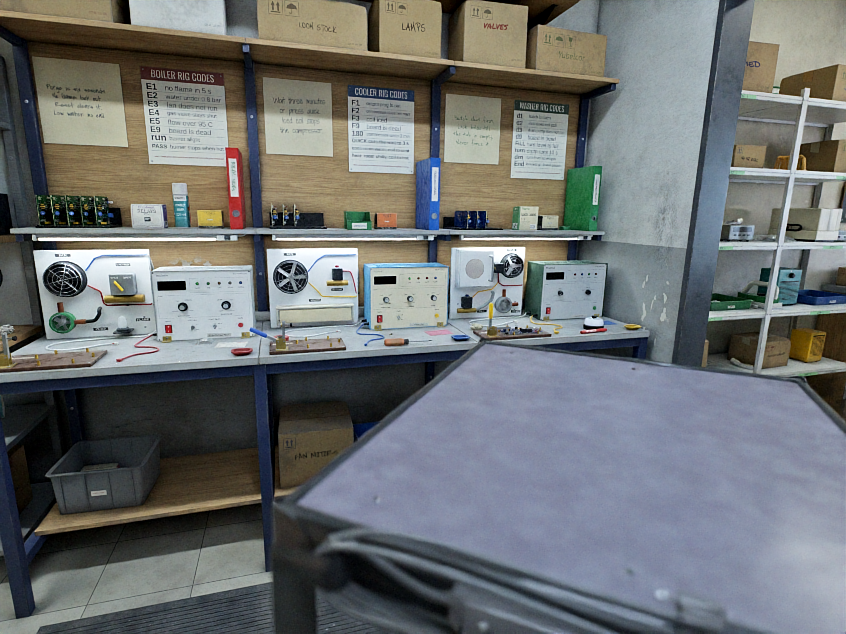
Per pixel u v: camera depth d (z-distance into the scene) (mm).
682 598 304
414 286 2008
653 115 2025
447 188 2277
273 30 1742
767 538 407
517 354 935
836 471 517
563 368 853
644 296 2123
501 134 2297
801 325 3181
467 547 391
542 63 2048
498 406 680
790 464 531
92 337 1810
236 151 1777
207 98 1916
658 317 2050
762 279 2713
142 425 2127
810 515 440
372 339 1823
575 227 2372
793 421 644
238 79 1936
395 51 1882
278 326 2005
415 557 379
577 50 2088
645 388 760
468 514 434
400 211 2235
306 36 1772
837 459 543
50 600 1635
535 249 2477
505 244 2423
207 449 2231
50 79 1761
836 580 361
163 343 1744
